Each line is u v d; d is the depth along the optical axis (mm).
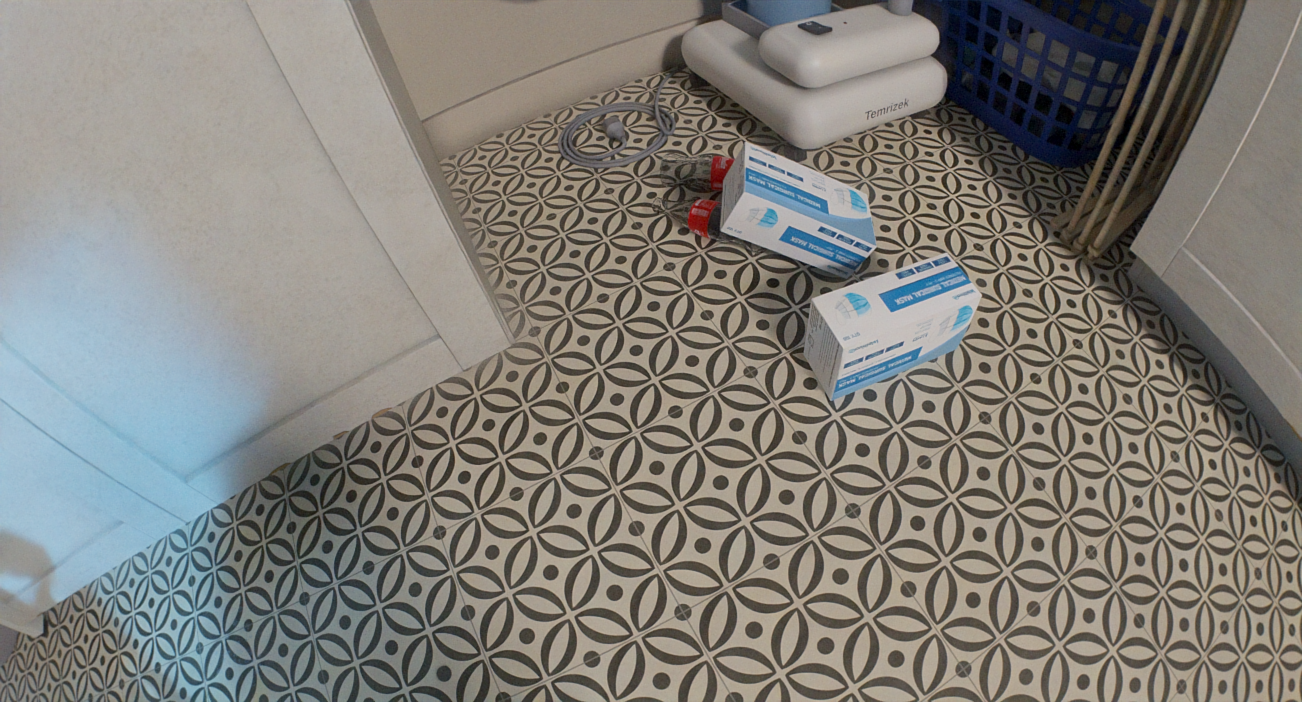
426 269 466
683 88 1024
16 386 287
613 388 670
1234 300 444
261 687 499
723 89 893
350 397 523
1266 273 393
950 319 573
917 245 739
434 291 488
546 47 938
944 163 832
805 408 626
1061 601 464
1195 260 481
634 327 715
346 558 584
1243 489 472
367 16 459
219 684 500
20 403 297
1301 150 296
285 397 487
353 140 351
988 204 772
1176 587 438
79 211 259
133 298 330
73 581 454
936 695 442
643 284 752
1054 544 498
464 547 581
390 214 410
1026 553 499
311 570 578
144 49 224
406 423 677
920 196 793
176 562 595
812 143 787
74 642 524
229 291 381
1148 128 852
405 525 601
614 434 636
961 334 612
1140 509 495
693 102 990
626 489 599
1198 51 659
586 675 496
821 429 609
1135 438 541
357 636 532
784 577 528
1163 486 502
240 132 304
